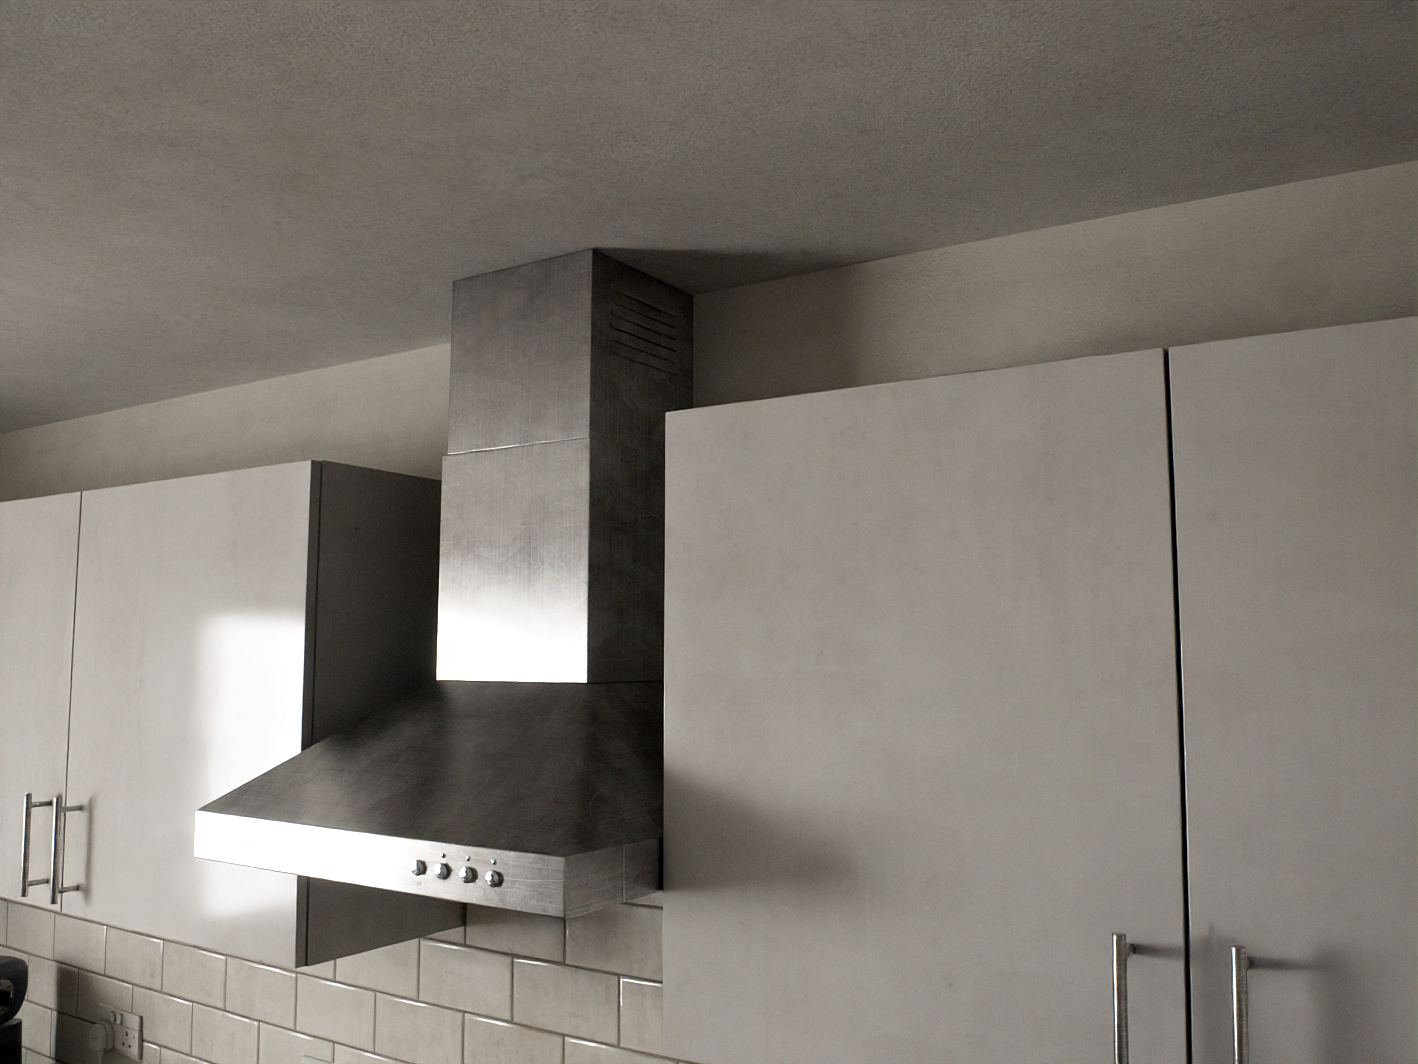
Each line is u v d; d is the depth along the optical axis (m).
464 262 1.573
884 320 1.547
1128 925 1.004
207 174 1.276
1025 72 1.052
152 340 1.956
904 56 1.025
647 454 1.585
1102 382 1.059
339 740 1.508
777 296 1.640
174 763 1.751
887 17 0.962
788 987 1.173
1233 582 0.985
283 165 1.255
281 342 1.974
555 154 1.232
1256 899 0.952
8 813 2.000
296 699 1.613
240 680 1.683
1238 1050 0.909
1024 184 1.306
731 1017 1.204
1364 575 0.931
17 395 2.368
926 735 1.119
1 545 2.092
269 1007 2.067
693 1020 1.228
